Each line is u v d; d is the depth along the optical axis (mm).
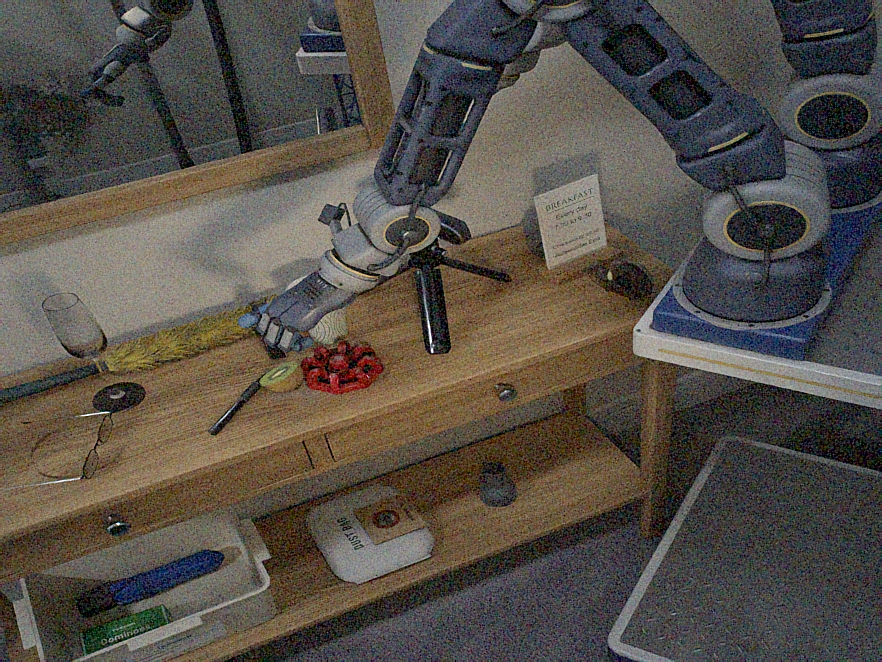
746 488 1930
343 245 1051
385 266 1034
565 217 1522
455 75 911
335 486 2045
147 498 1356
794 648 1658
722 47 1640
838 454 2197
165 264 1499
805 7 1112
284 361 1473
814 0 1105
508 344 1460
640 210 1833
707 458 2003
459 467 2014
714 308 1115
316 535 1875
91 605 1774
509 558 2049
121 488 1298
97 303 1500
